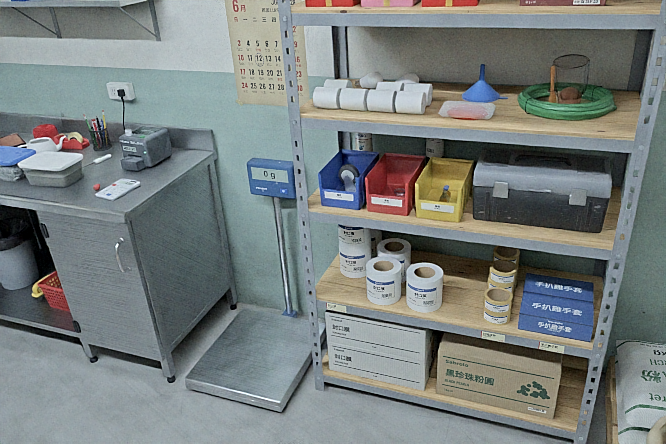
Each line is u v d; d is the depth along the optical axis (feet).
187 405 7.963
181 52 8.073
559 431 6.905
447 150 7.353
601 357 6.218
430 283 6.717
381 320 7.247
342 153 7.150
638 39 5.997
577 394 7.308
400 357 7.376
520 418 7.042
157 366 8.687
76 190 7.606
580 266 7.446
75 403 8.115
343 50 7.180
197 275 8.665
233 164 8.659
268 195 8.267
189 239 8.352
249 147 8.413
